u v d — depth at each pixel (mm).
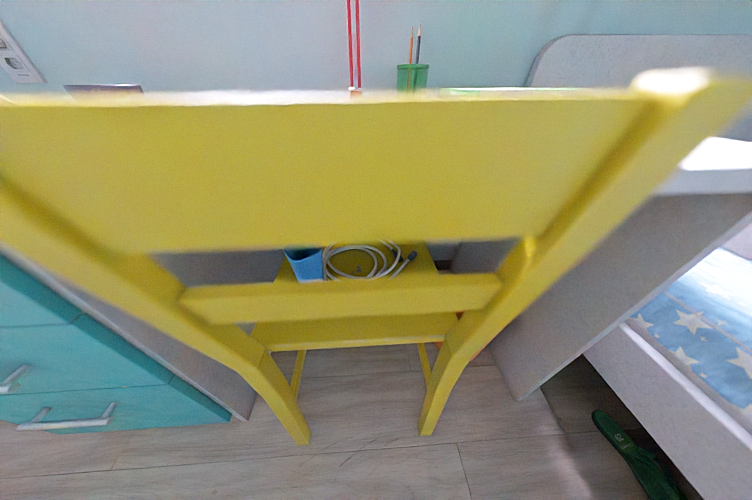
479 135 96
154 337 343
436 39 550
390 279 199
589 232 134
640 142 96
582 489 491
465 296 205
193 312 197
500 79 610
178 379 394
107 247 132
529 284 177
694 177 180
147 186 104
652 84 91
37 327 254
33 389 355
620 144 103
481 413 606
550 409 612
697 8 542
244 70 566
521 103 88
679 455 334
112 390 375
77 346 283
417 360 723
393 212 125
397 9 513
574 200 127
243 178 104
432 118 90
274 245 139
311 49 548
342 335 357
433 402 443
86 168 96
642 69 583
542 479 504
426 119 90
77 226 119
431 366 708
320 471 517
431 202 121
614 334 416
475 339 269
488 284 193
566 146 102
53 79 555
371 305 207
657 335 370
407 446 552
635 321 401
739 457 280
